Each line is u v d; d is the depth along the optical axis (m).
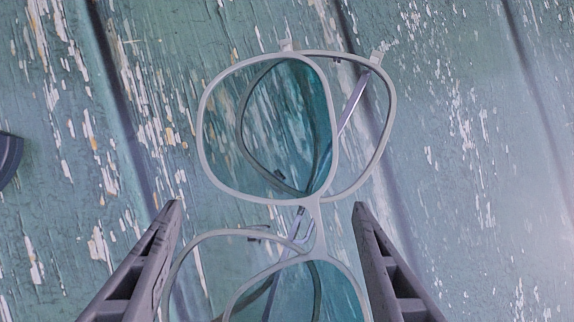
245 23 0.330
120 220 0.302
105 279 0.297
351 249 0.331
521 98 0.369
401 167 0.344
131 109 0.309
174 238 0.124
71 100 0.302
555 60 0.379
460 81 0.360
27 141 0.295
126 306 0.092
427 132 0.351
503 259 0.354
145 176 0.307
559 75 0.378
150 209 0.306
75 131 0.301
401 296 0.107
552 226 0.365
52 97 0.300
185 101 0.317
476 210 0.353
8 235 0.288
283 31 0.335
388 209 0.339
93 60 0.307
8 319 0.284
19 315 0.285
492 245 0.353
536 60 0.375
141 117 0.310
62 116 0.300
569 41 0.383
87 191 0.299
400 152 0.345
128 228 0.302
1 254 0.286
